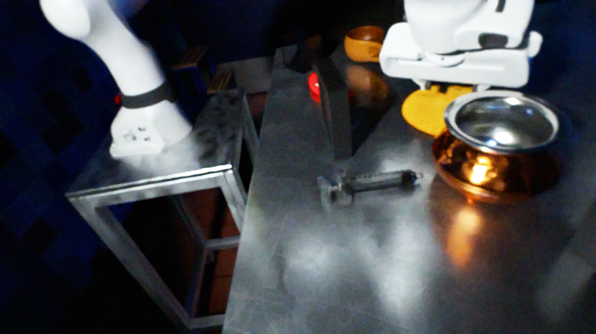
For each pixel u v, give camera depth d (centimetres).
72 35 60.3
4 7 119.0
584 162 43.4
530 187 35.1
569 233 36.0
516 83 42.4
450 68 45.1
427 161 48.8
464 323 30.9
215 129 83.9
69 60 146.8
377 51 75.6
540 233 36.6
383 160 50.7
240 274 39.3
